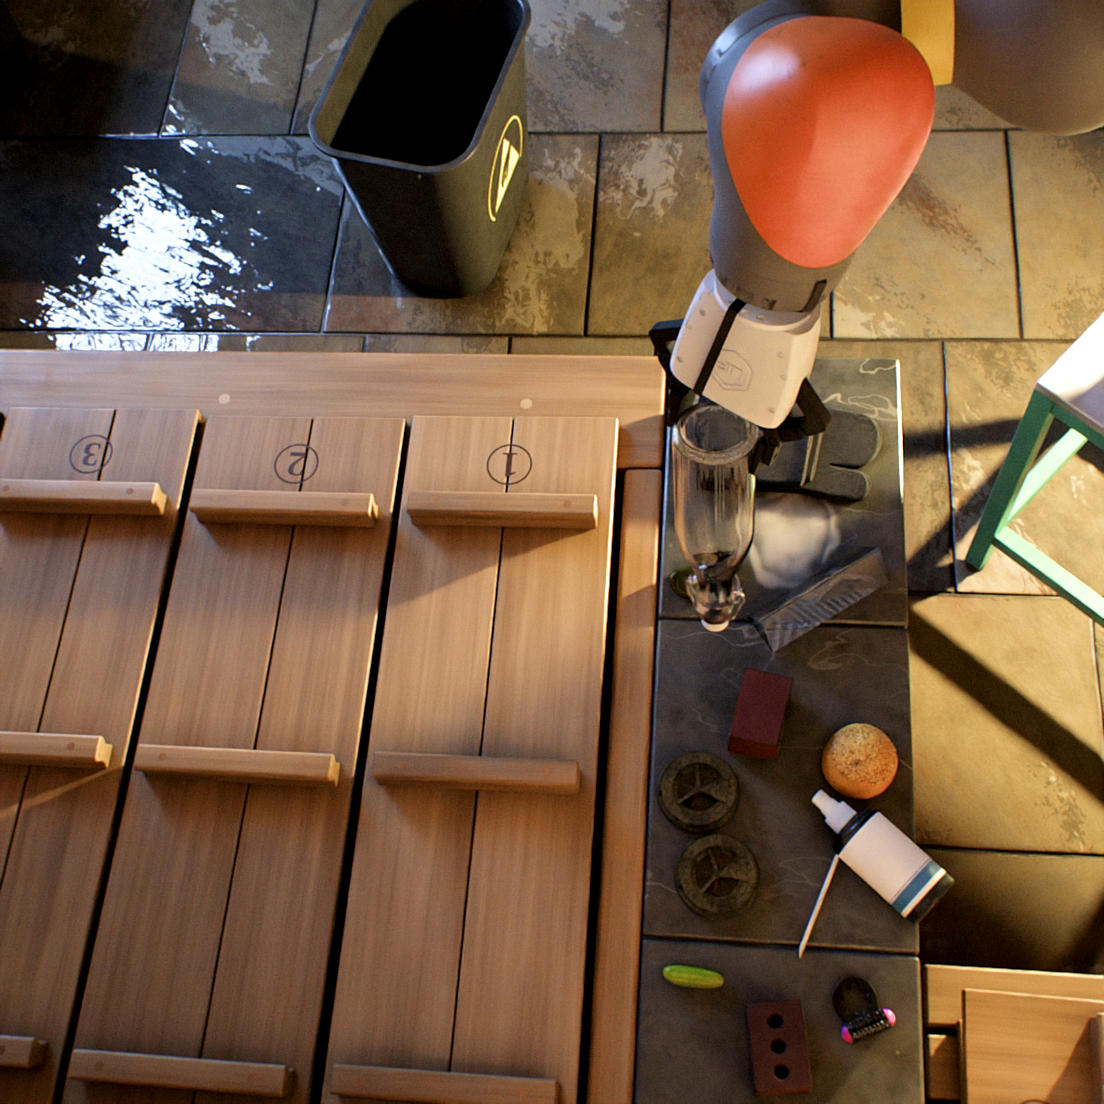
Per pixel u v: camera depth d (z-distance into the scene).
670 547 1.525
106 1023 1.351
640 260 2.331
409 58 2.262
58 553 1.584
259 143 2.530
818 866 1.361
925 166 2.356
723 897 1.348
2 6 2.615
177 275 2.417
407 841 1.399
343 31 2.629
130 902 1.401
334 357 1.679
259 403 1.661
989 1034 1.316
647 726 1.441
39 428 1.661
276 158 2.510
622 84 2.505
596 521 1.523
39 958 1.385
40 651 1.533
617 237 2.356
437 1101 1.260
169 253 2.440
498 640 1.483
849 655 1.451
